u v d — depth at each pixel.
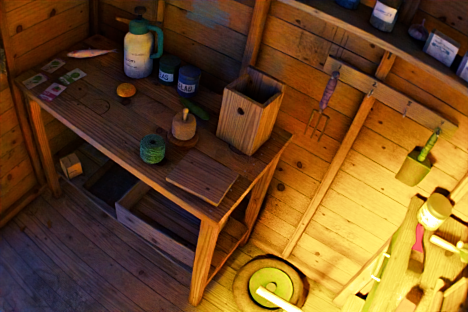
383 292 0.983
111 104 1.371
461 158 1.139
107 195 1.822
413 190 1.328
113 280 1.726
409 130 1.204
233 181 1.176
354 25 0.860
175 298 1.731
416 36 0.879
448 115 1.088
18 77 1.389
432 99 1.093
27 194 1.898
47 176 1.845
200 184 1.141
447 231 1.187
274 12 1.228
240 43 1.380
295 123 1.461
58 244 1.786
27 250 1.710
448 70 0.814
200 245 1.292
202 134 1.345
